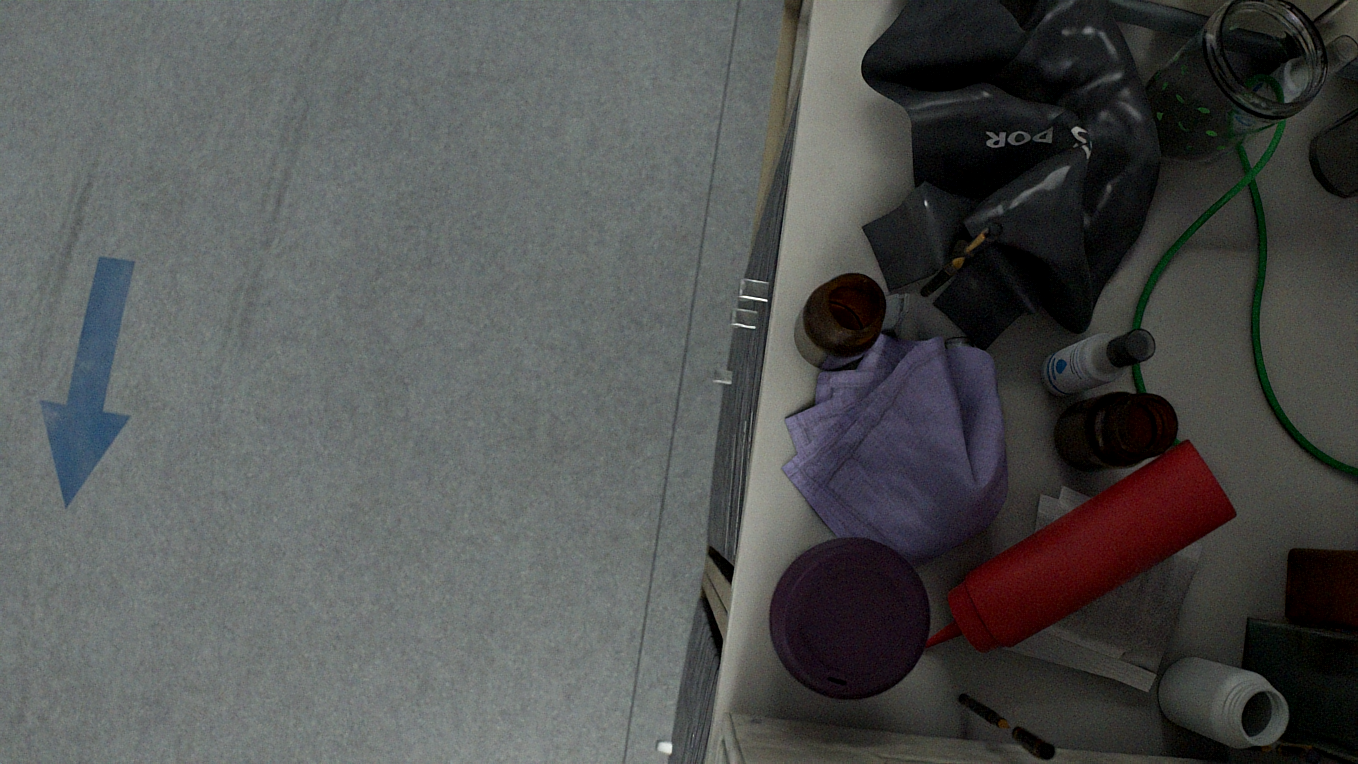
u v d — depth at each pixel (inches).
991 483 19.84
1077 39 22.19
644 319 59.06
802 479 22.48
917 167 23.24
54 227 59.21
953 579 22.40
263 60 60.87
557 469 57.84
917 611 17.75
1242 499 22.75
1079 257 20.60
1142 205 22.73
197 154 59.97
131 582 56.42
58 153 59.87
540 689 56.21
